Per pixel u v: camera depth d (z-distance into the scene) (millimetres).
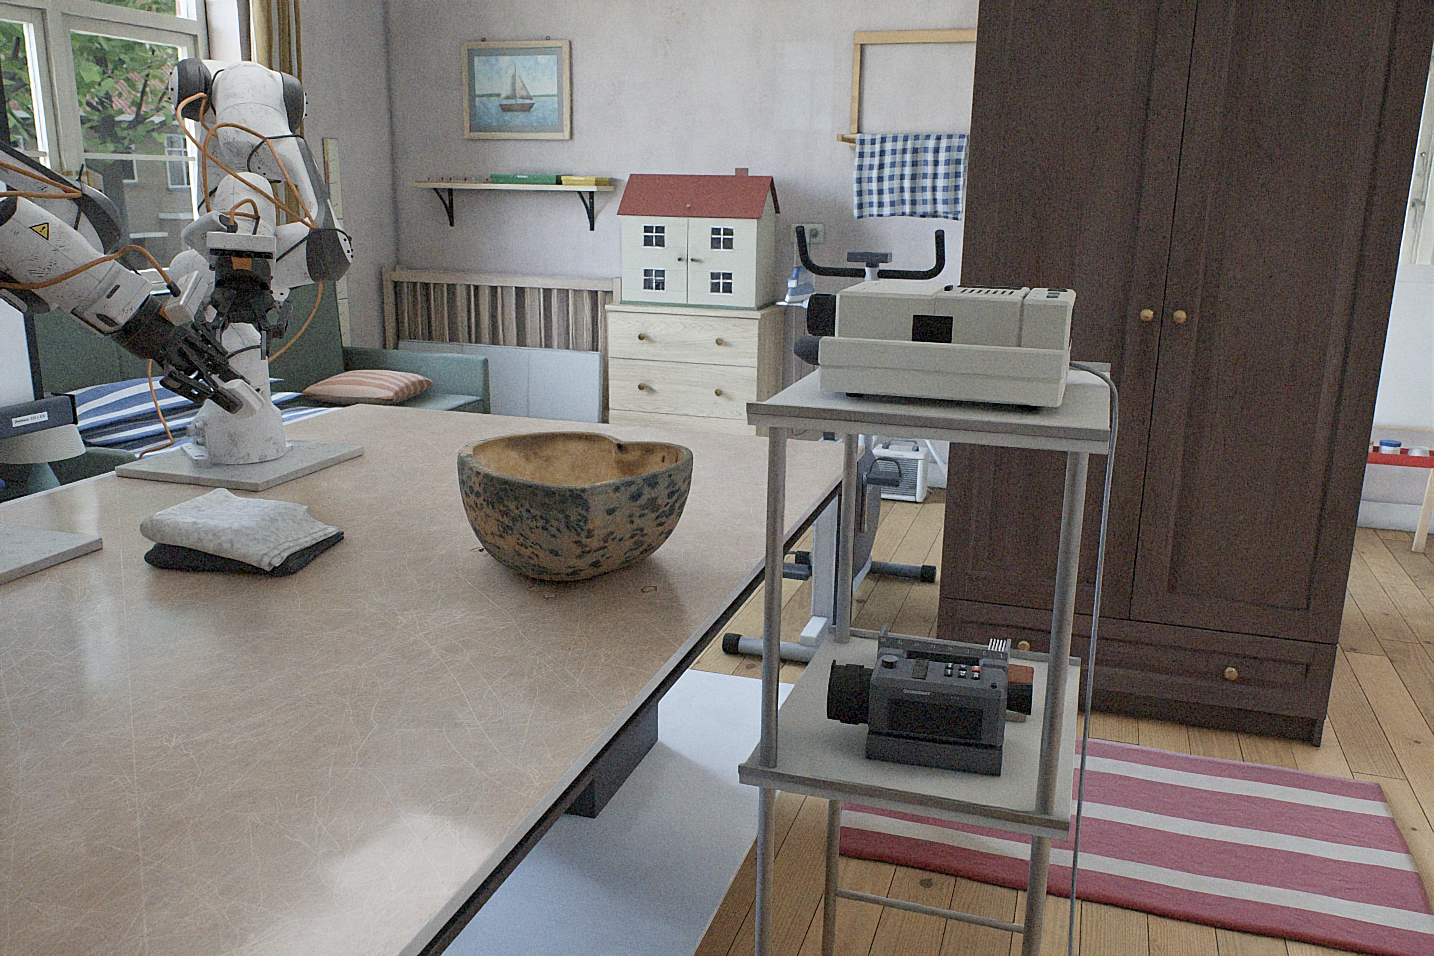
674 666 1374
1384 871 2349
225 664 1318
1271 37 2553
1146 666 2962
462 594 1552
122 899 889
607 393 5651
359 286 5638
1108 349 2811
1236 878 2323
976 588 3049
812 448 2444
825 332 1563
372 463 2251
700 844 2004
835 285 5262
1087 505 2911
